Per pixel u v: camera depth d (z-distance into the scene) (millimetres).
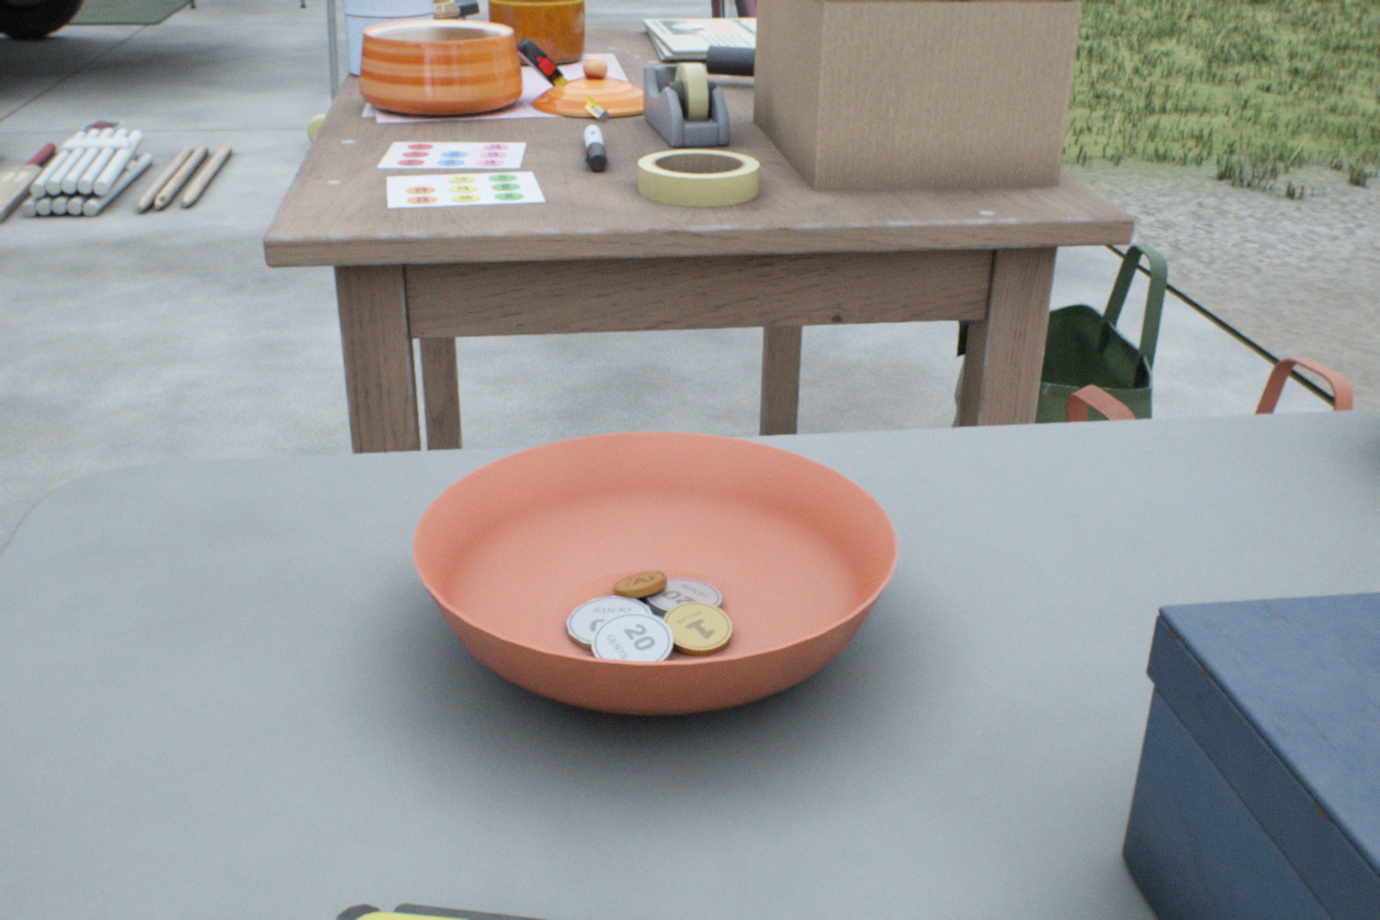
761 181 1215
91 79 5569
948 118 1172
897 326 3015
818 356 2842
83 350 2813
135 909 377
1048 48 1158
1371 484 630
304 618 514
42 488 2245
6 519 2146
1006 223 1115
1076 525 590
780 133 1309
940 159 1187
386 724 455
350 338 1128
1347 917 288
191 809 415
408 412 1163
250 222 3694
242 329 2939
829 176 1181
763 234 1091
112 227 3632
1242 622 360
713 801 422
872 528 502
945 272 1183
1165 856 370
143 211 3778
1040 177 1207
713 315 1171
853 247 1106
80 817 411
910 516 595
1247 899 328
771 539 542
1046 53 1160
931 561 560
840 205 1145
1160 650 367
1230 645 349
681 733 453
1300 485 628
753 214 1115
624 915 378
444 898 383
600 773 433
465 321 1144
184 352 2811
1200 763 348
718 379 2718
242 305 3080
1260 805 320
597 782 429
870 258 1168
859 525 512
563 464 551
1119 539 579
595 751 443
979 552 567
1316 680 336
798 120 1224
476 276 1128
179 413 2529
